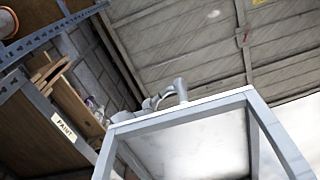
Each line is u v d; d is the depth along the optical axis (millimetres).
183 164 579
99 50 1739
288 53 1634
